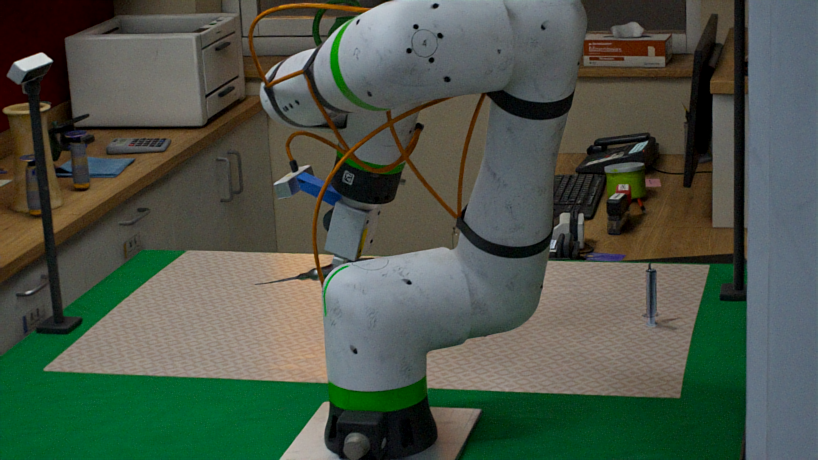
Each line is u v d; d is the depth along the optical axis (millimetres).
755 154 760
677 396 2395
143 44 4240
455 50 1942
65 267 3467
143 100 4284
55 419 2432
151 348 2705
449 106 4559
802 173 746
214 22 4421
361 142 2147
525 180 2129
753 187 764
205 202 4238
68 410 2463
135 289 3017
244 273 3075
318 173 4709
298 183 2509
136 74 4267
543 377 2494
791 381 775
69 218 3497
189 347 2701
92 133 4299
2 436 2379
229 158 4400
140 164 3937
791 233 755
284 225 4780
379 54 1926
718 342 2601
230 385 2530
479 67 1962
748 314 782
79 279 3533
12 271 3220
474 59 1954
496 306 2234
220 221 4345
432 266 2215
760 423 796
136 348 2709
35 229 3427
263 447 2296
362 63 1952
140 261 3186
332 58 2049
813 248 754
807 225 752
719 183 3720
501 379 2495
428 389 2474
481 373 2523
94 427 2395
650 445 2235
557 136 2105
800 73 734
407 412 2217
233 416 2410
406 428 2231
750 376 790
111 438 2353
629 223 3814
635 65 4417
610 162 4240
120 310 2902
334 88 2072
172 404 2467
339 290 2178
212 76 4336
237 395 2489
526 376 2502
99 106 4315
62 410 2465
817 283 758
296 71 2191
